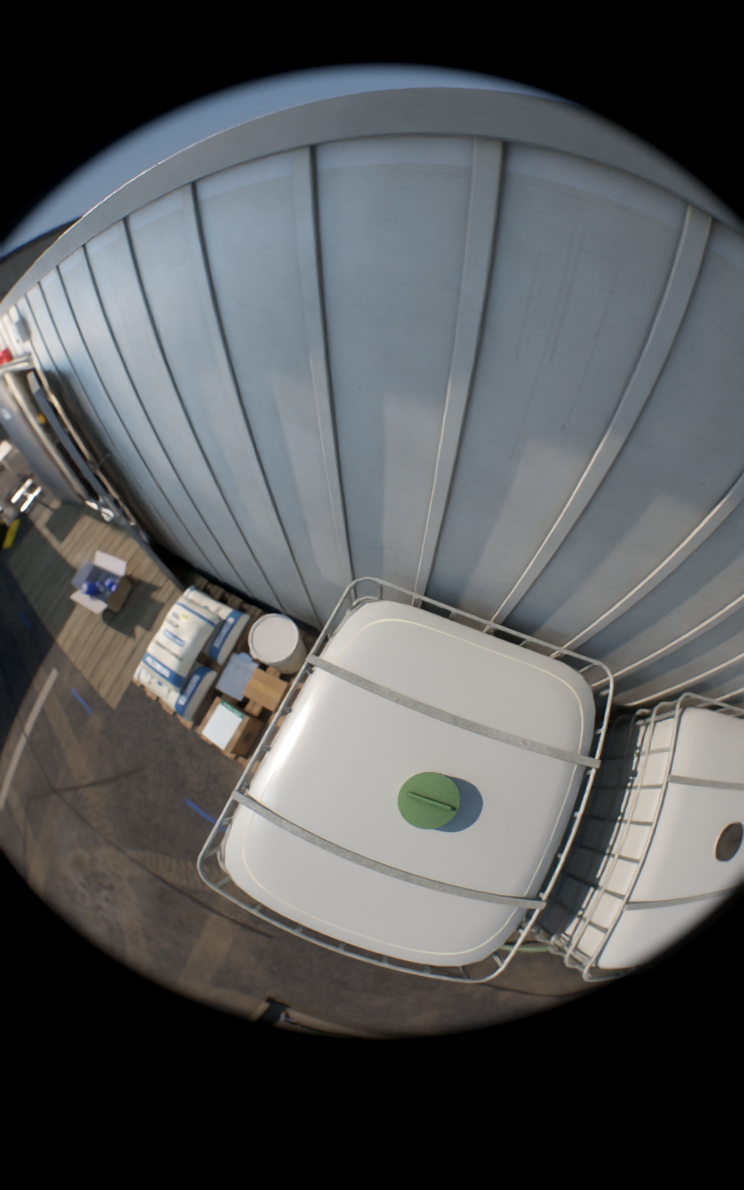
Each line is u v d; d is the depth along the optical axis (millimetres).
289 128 207
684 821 596
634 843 656
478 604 1179
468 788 776
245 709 1974
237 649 2199
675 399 395
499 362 518
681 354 335
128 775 1704
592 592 864
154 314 681
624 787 905
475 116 154
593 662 978
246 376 777
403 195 329
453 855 665
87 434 1577
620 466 552
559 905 731
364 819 731
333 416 783
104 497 1589
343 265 468
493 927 518
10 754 1486
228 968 893
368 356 615
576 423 537
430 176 289
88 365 989
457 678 962
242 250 480
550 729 860
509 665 987
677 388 380
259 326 636
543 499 710
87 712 1919
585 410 508
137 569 2695
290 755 837
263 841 681
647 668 1022
